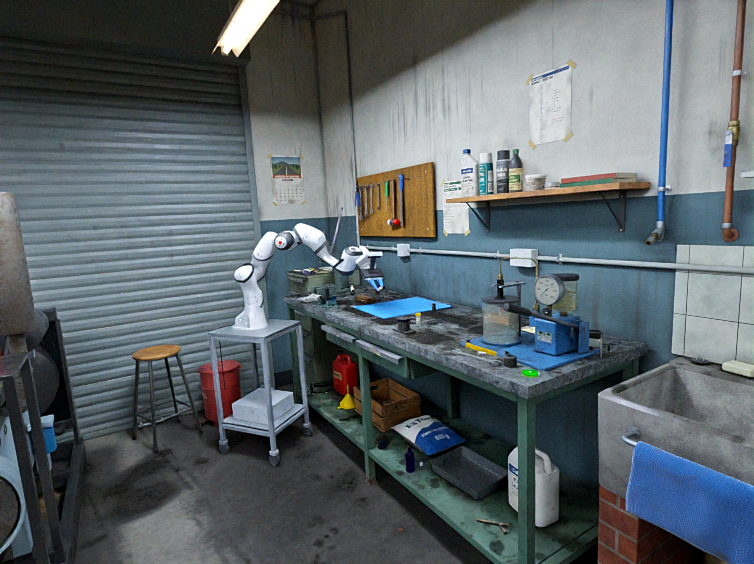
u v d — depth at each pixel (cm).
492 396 241.8
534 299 209.2
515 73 202.4
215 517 217.0
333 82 352.6
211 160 334.7
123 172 305.3
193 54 305.4
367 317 234.1
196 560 189.7
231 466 262.0
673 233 154.2
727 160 133.4
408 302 266.2
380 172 310.1
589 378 151.4
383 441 238.1
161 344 326.2
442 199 257.0
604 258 176.9
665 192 154.7
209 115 330.7
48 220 285.8
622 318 173.6
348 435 253.0
